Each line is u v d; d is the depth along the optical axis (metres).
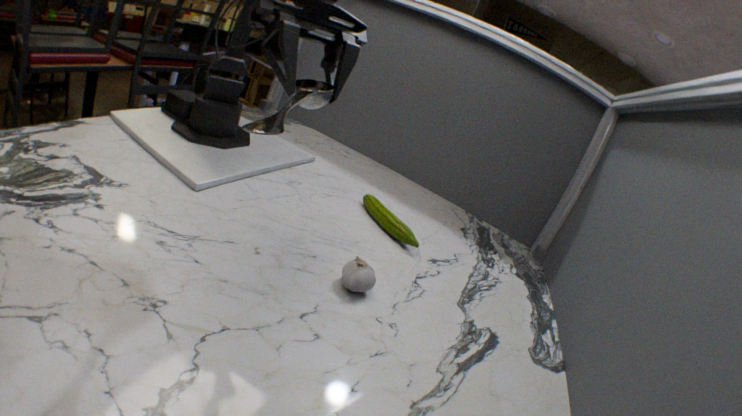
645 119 0.566
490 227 1.012
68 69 0.755
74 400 0.150
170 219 0.417
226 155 0.646
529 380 0.417
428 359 0.395
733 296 0.181
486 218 1.034
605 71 4.204
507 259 0.827
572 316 0.559
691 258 0.278
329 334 0.371
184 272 0.349
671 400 0.199
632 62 2.020
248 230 0.484
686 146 0.367
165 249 0.363
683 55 1.307
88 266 0.269
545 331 0.566
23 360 0.142
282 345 0.327
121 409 0.172
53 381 0.149
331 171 0.860
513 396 0.376
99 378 0.182
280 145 0.833
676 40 1.234
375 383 0.330
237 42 0.635
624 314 0.386
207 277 0.361
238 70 0.667
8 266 0.191
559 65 0.791
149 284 0.304
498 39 0.839
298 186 0.697
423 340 0.426
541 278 0.810
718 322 0.188
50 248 0.248
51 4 2.774
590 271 0.583
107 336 0.220
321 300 0.420
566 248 0.784
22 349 0.148
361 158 1.084
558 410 0.368
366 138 1.116
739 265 0.187
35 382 0.137
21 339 0.153
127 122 0.576
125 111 0.619
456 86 0.963
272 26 0.299
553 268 0.807
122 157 0.483
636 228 0.466
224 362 0.273
